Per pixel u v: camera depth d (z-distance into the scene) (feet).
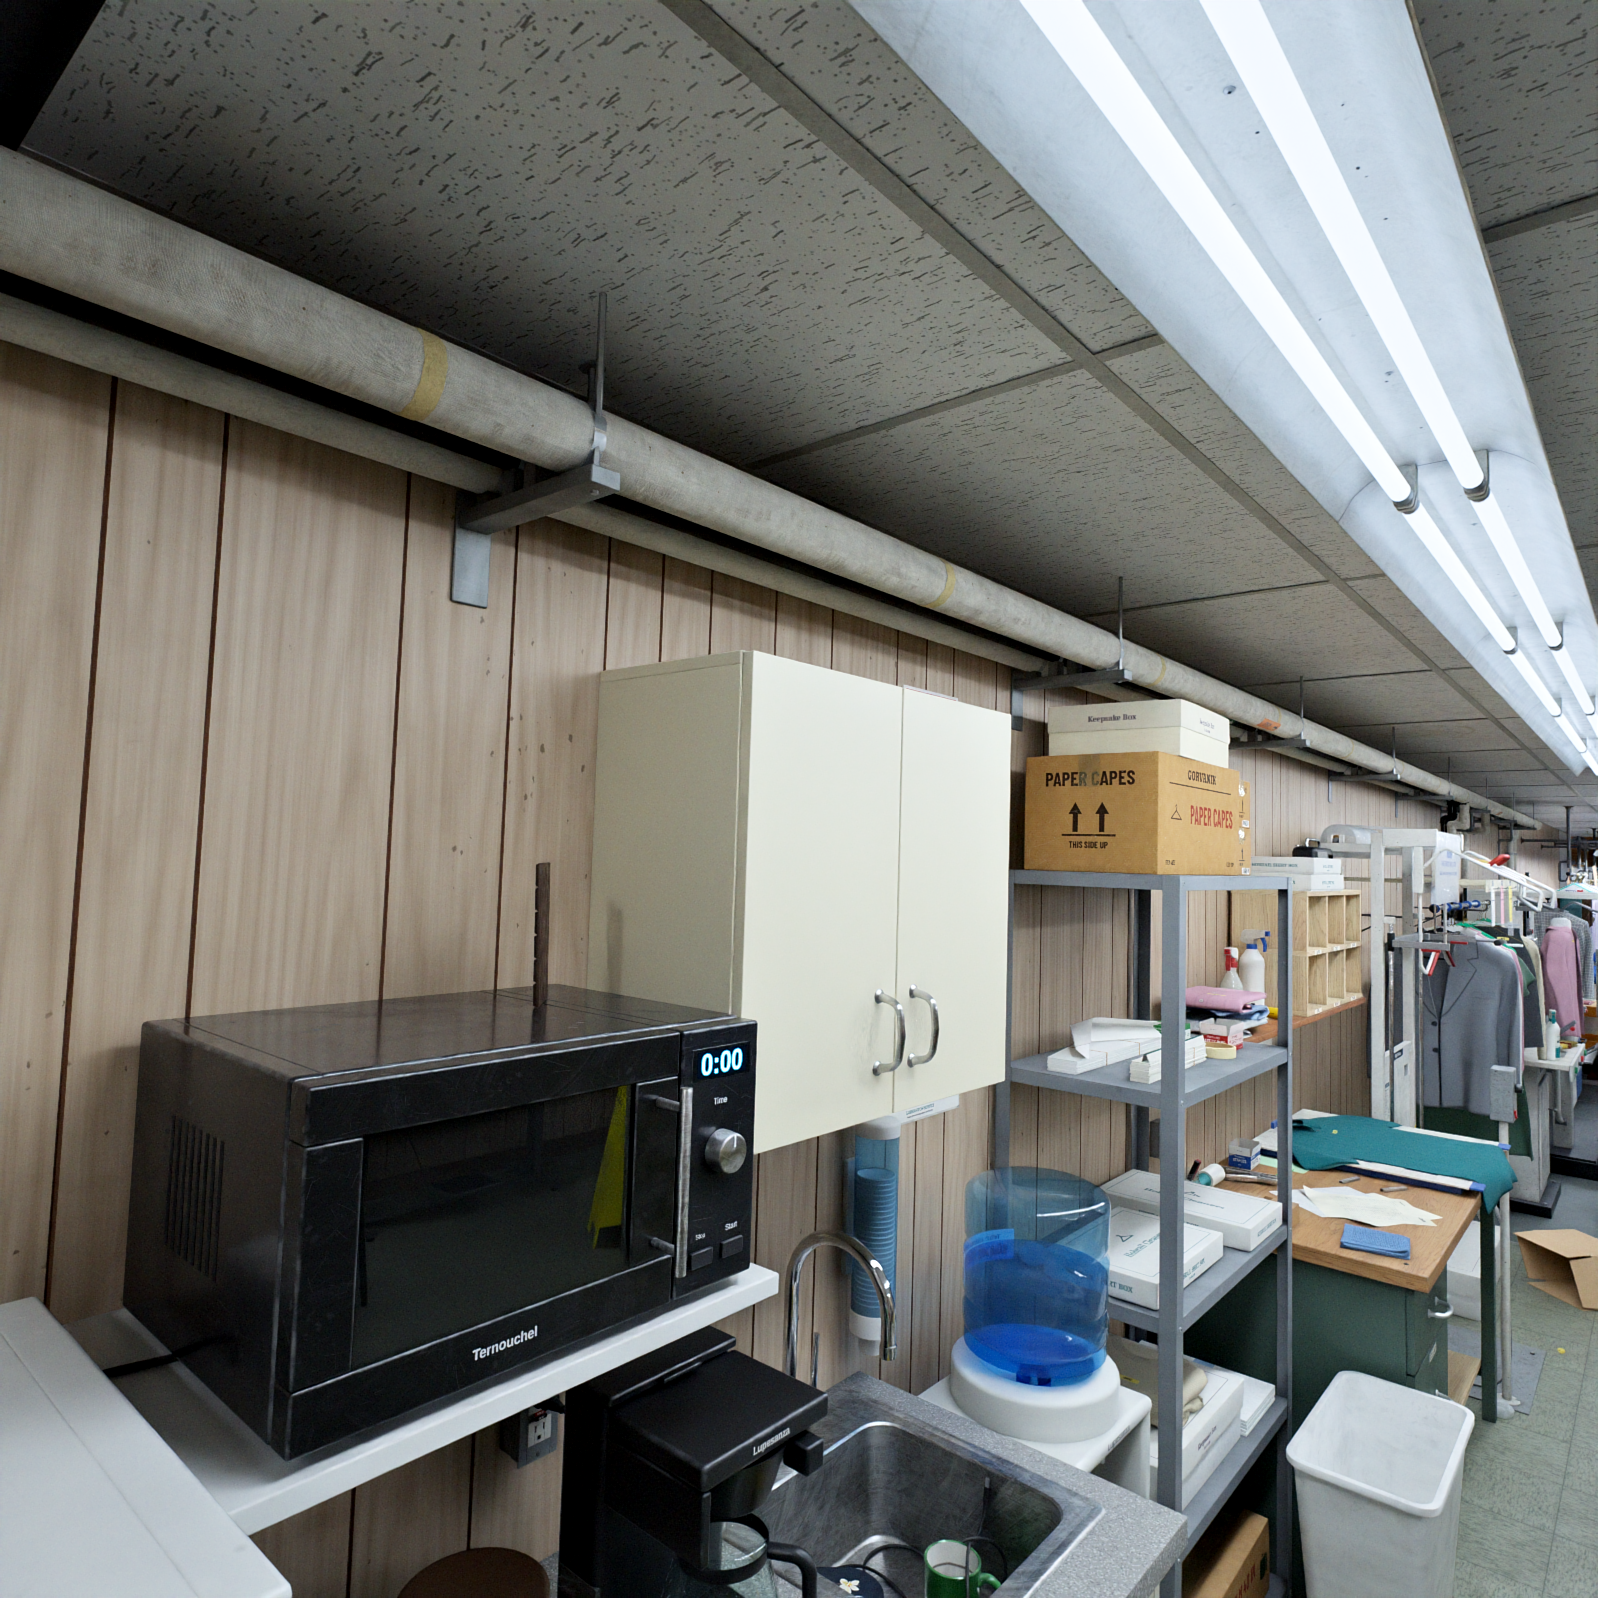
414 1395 2.609
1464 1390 10.669
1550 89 2.655
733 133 2.893
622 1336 3.138
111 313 2.940
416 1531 3.967
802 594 5.560
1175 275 3.148
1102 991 8.775
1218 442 4.894
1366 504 5.070
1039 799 7.267
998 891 5.527
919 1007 4.933
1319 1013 10.936
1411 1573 6.445
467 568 4.185
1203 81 2.474
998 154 2.471
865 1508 5.430
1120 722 7.224
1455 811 20.972
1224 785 7.702
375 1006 3.615
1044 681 7.484
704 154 2.981
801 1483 5.084
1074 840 7.072
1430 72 2.169
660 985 4.305
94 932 3.194
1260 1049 8.230
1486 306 3.185
